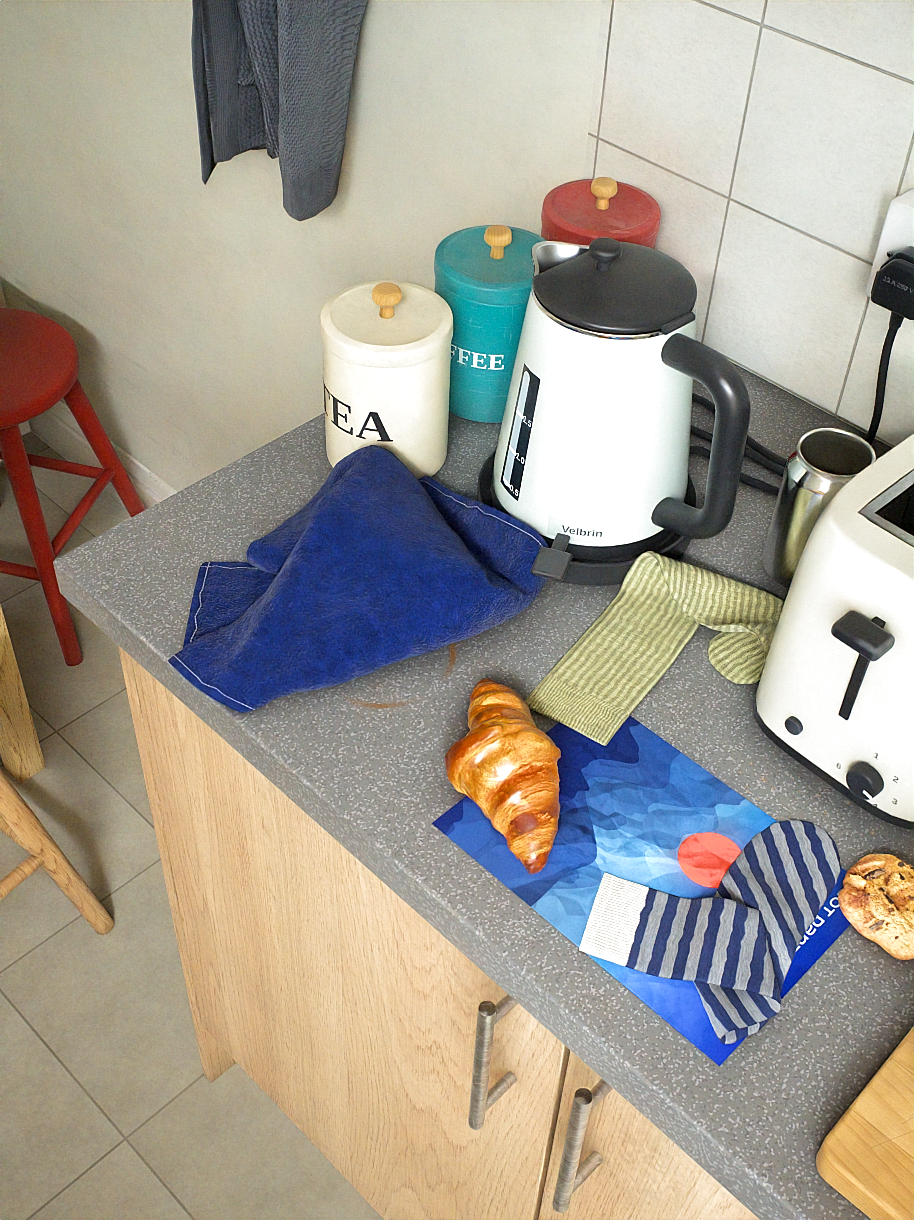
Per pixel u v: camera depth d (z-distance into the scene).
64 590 1.097
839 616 0.863
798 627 0.897
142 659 1.046
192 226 1.894
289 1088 1.487
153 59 1.763
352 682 1.002
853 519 0.858
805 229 1.175
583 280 0.983
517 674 1.013
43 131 2.065
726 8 1.125
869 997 0.835
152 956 1.858
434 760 0.954
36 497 2.069
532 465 1.046
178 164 1.842
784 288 1.221
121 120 1.891
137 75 1.808
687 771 0.953
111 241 2.081
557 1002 0.827
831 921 0.871
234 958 1.397
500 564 1.063
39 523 2.085
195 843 1.305
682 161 1.233
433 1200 1.318
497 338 1.163
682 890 0.884
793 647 0.909
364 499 1.036
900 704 0.858
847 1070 0.801
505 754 0.894
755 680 1.003
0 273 2.430
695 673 1.020
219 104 1.433
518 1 1.286
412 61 1.426
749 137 1.170
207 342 2.021
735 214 1.220
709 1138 0.771
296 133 1.411
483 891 0.880
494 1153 1.138
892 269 1.060
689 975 0.830
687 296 0.980
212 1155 1.670
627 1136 0.940
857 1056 0.808
